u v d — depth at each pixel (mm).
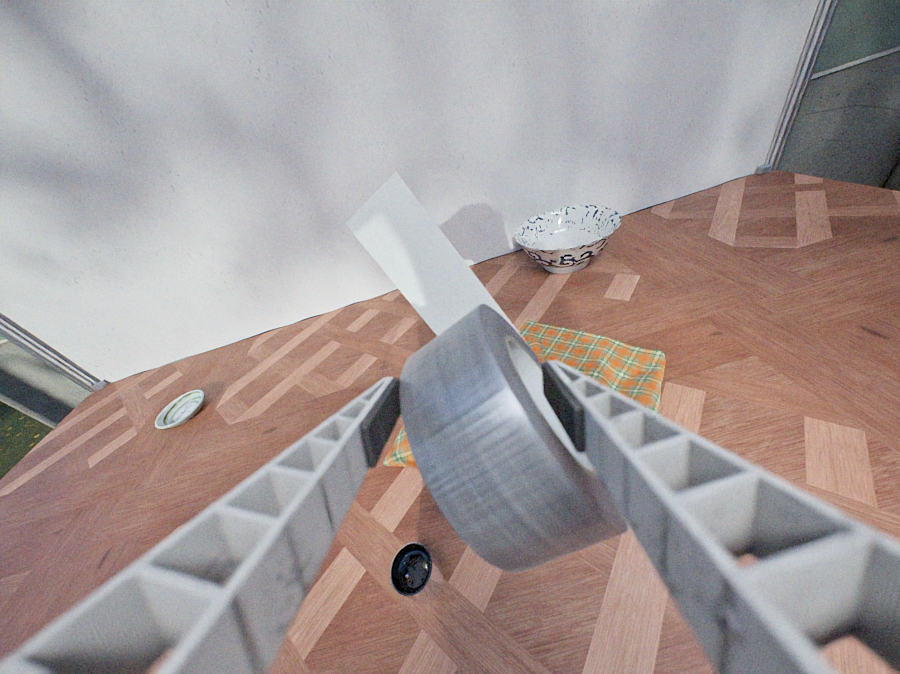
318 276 769
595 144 687
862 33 811
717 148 728
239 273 740
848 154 1001
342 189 661
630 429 58
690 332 462
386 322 714
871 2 776
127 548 442
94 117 540
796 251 530
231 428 579
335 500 55
